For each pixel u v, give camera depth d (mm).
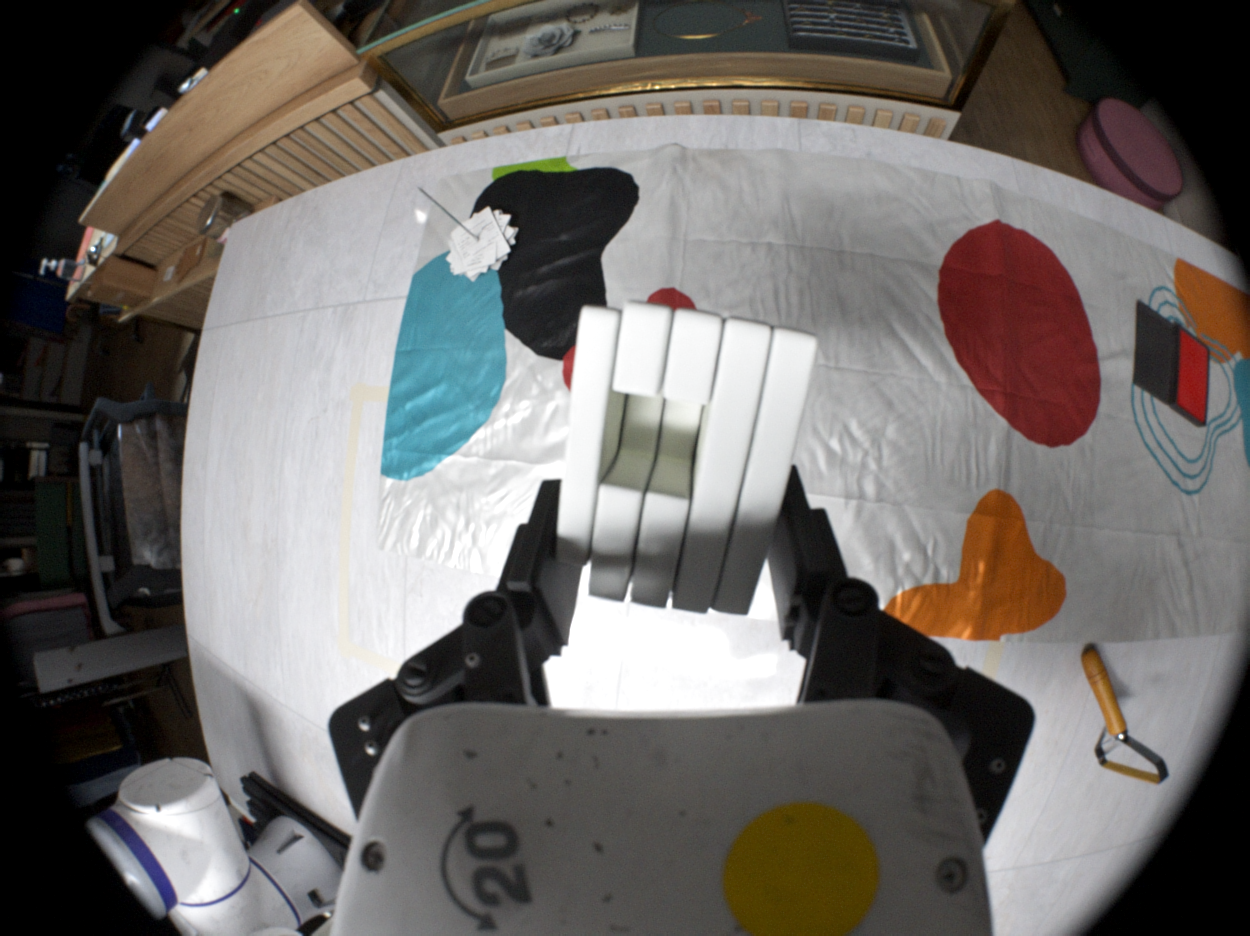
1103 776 298
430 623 500
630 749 61
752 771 55
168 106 542
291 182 758
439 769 60
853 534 398
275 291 598
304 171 717
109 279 788
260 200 796
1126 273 314
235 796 641
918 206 383
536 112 642
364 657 526
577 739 64
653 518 106
